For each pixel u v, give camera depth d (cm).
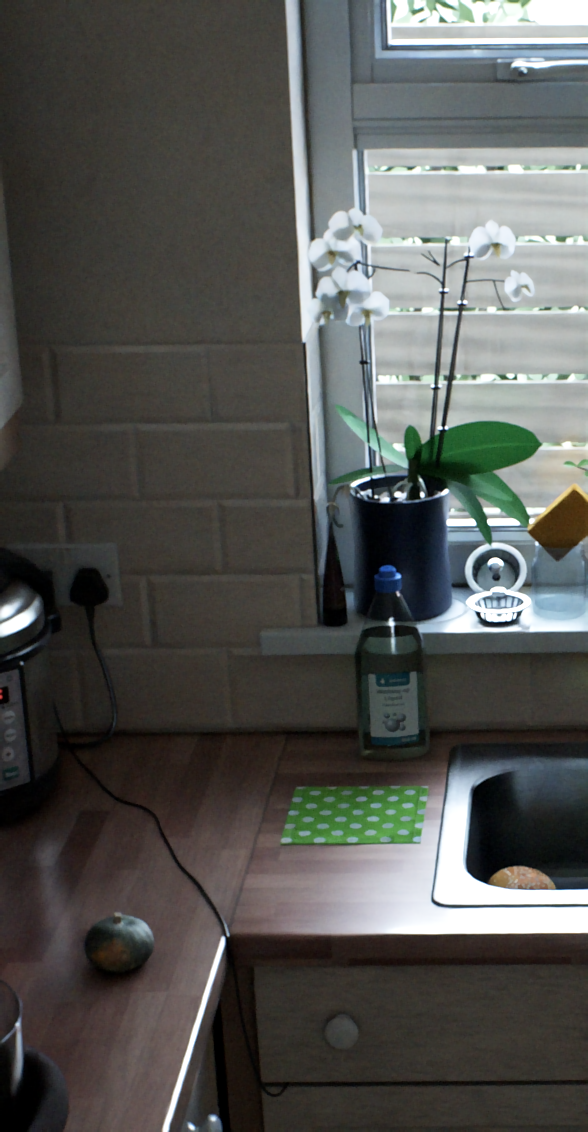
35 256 285.4
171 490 295.9
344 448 310.2
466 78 293.5
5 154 280.8
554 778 296.6
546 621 304.0
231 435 293.2
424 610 304.0
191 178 282.0
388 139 296.1
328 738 306.1
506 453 300.9
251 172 281.8
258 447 293.8
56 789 290.9
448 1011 259.3
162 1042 231.7
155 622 302.6
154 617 302.3
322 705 307.0
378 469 302.2
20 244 284.9
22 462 294.4
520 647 301.2
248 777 294.1
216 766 297.5
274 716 307.6
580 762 297.4
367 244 288.3
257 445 293.7
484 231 288.4
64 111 278.9
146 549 298.8
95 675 305.3
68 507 296.7
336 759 299.4
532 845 299.4
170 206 283.2
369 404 309.9
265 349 289.2
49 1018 236.4
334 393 307.4
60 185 282.2
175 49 276.3
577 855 299.9
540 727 307.8
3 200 267.7
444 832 277.4
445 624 303.2
